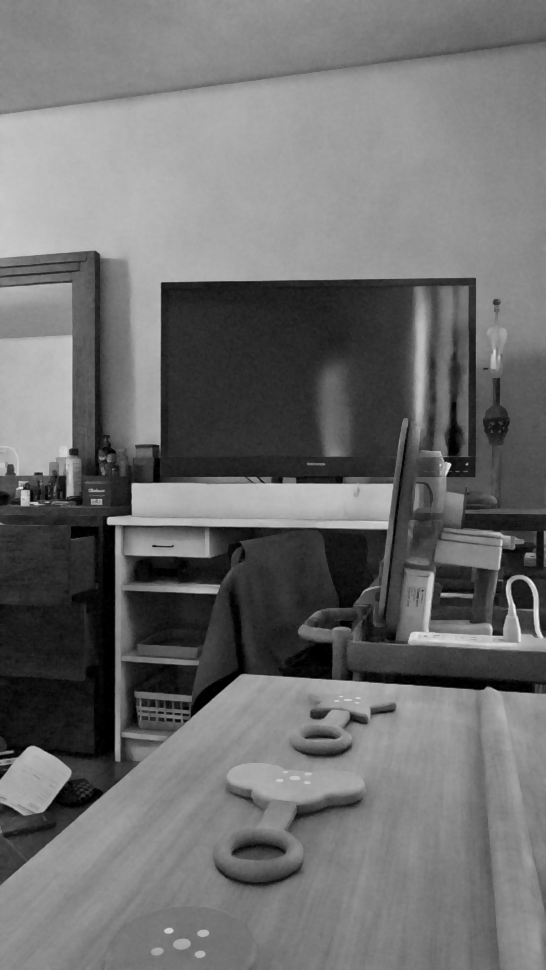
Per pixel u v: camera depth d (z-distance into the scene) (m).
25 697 2.624
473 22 2.611
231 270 3.017
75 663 2.498
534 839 0.442
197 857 0.420
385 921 0.359
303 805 0.472
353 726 0.646
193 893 0.383
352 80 2.894
